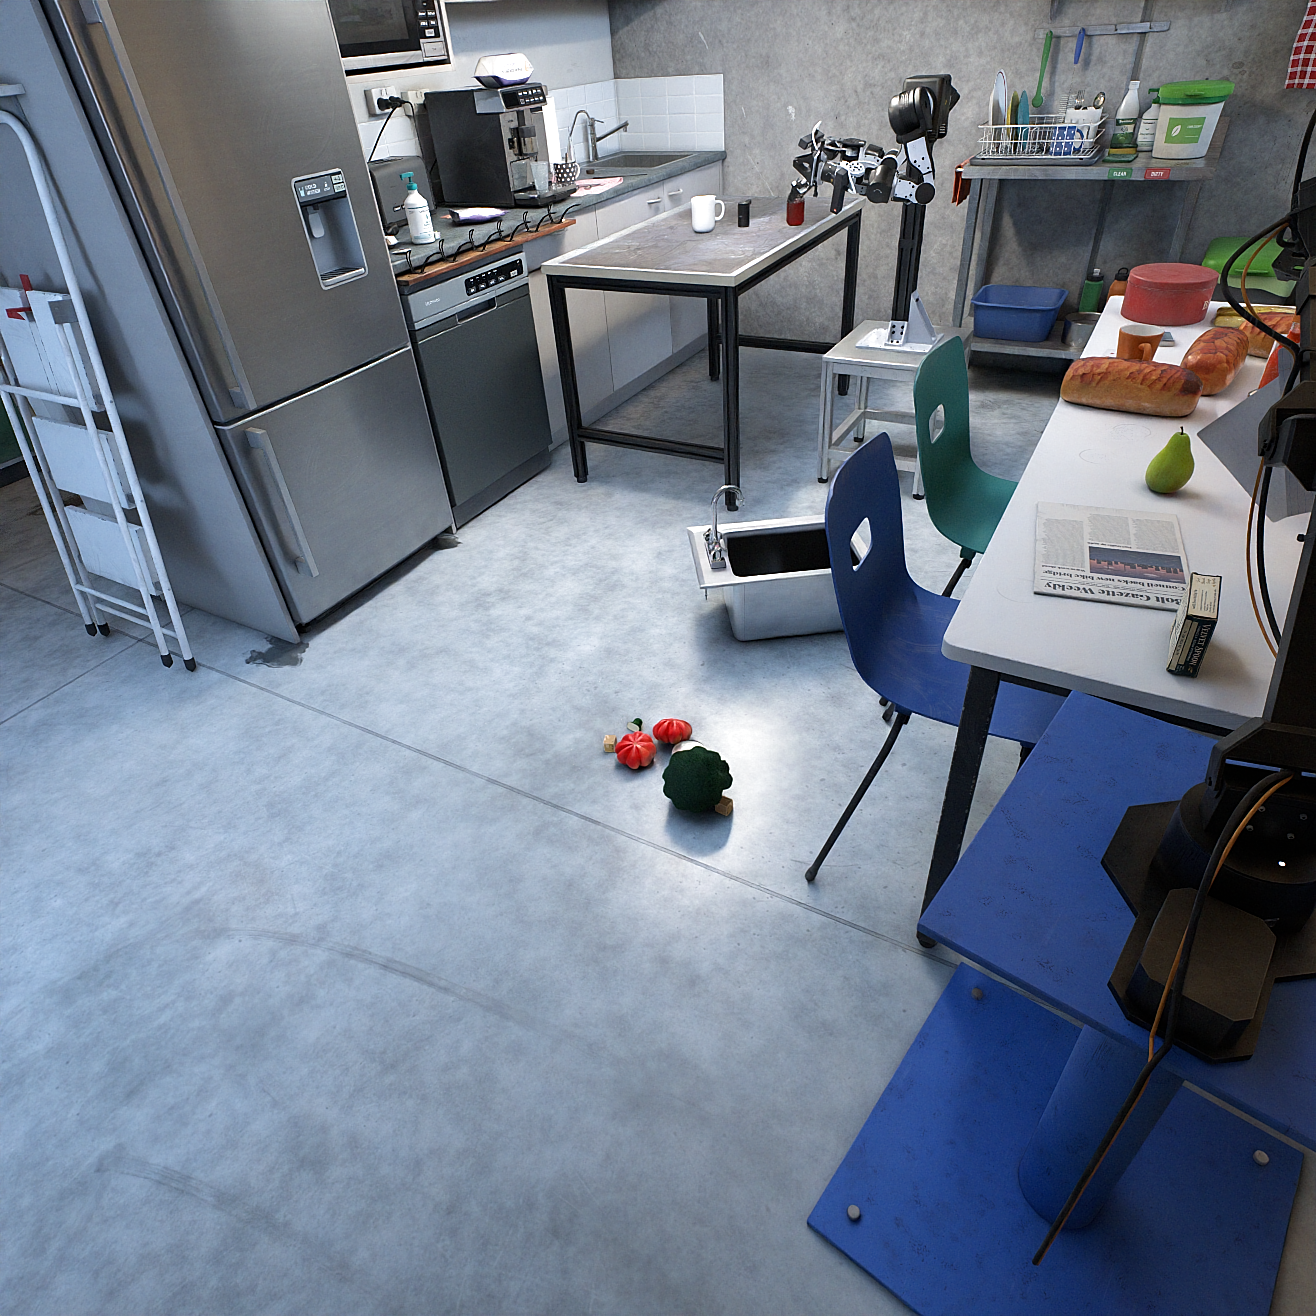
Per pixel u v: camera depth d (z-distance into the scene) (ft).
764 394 12.896
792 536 8.143
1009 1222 3.995
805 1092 4.579
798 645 7.781
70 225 6.329
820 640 7.820
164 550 8.595
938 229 12.475
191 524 8.010
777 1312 3.815
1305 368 2.502
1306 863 2.386
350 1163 4.444
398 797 6.564
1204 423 5.367
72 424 7.245
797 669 7.501
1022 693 4.888
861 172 8.166
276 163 6.712
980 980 4.981
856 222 11.181
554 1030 4.957
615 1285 3.938
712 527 7.521
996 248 12.244
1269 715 2.364
